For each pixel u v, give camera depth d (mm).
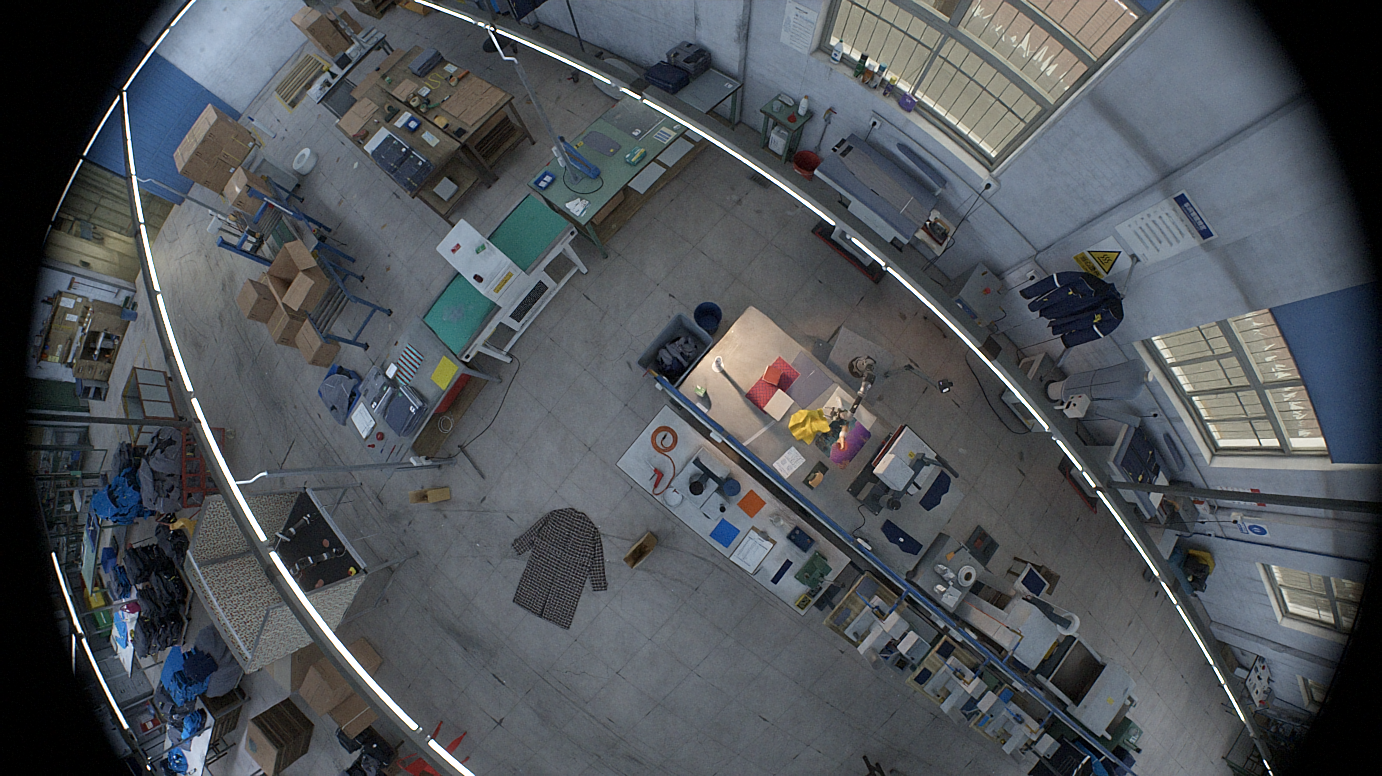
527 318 3398
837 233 3526
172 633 2997
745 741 3328
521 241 2906
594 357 3596
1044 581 2566
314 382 3585
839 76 2521
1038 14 1273
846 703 3356
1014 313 3160
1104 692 2324
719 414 2808
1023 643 2143
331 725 3263
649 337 3609
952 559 2681
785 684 3377
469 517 3488
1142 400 2598
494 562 3458
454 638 3394
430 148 2991
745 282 3646
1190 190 1196
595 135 2973
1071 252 2192
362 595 3413
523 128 3484
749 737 3332
